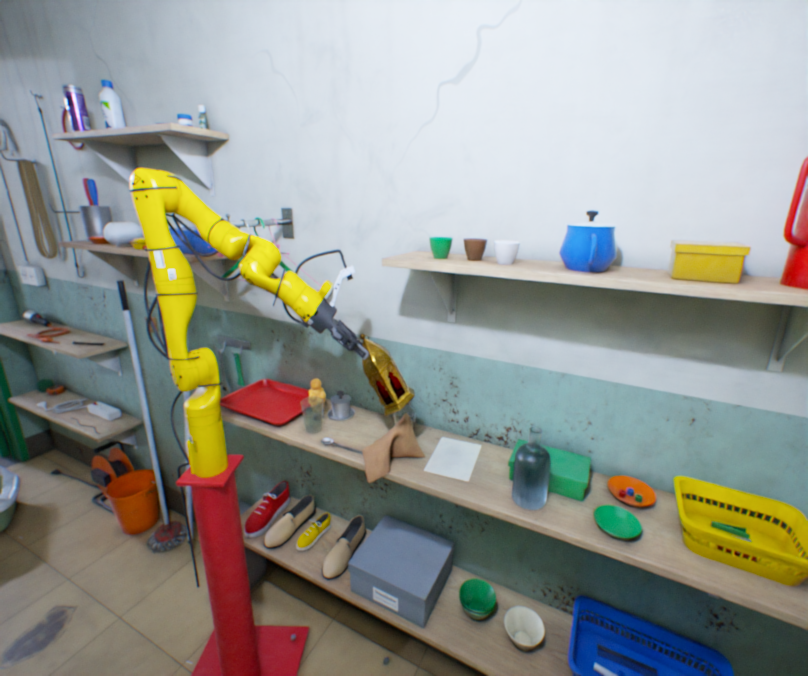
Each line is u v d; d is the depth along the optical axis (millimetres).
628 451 1052
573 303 1027
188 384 1077
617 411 1041
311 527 1508
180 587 1808
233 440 1835
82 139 1504
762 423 905
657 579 1098
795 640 983
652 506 980
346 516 1610
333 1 1125
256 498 1862
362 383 1407
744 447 932
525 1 918
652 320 955
